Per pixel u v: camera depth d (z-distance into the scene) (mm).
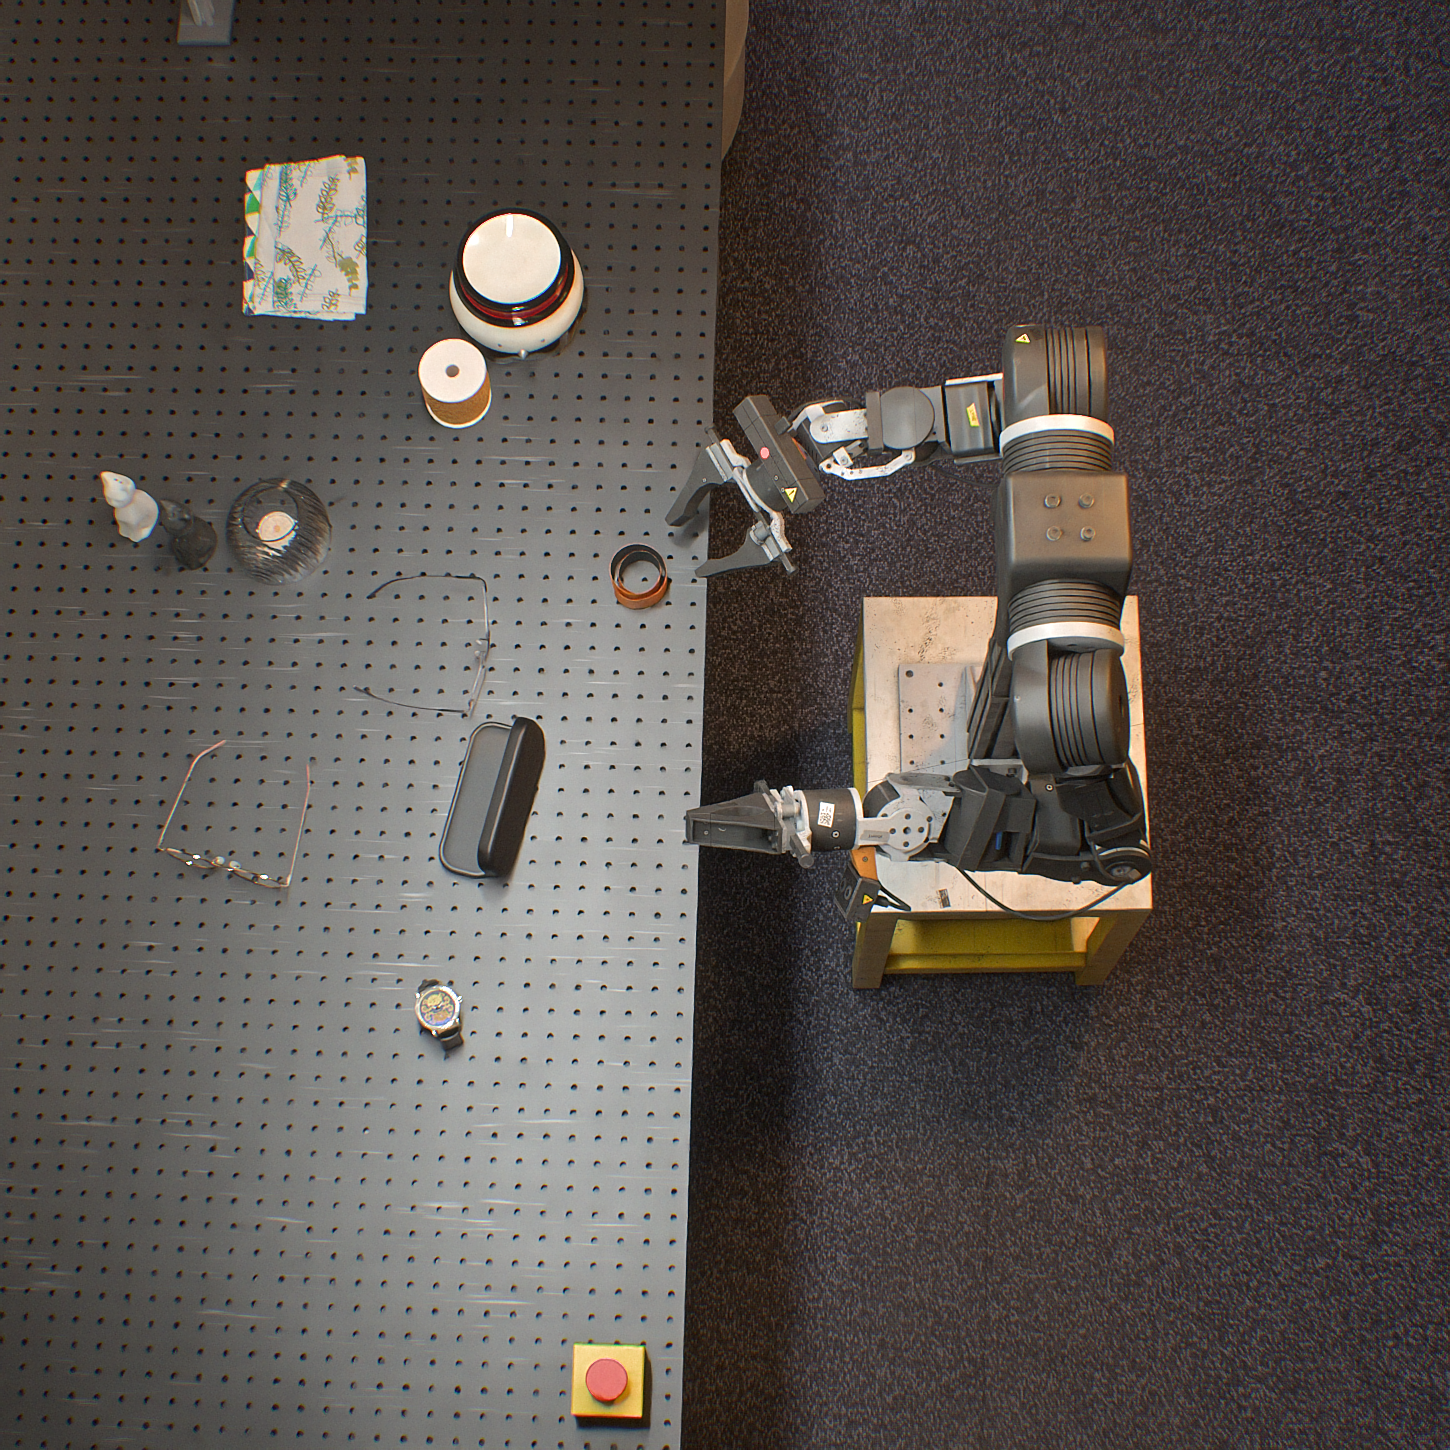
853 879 2624
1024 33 3981
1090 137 3936
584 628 2944
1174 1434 3463
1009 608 2526
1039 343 2535
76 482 2987
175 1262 2768
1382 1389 3477
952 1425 3467
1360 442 3815
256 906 2865
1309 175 3923
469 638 2941
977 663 3225
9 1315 2752
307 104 3107
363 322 3036
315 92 3111
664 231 3065
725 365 3841
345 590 2955
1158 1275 3517
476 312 2933
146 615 2947
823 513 3785
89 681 2928
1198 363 3845
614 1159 2798
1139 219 3902
